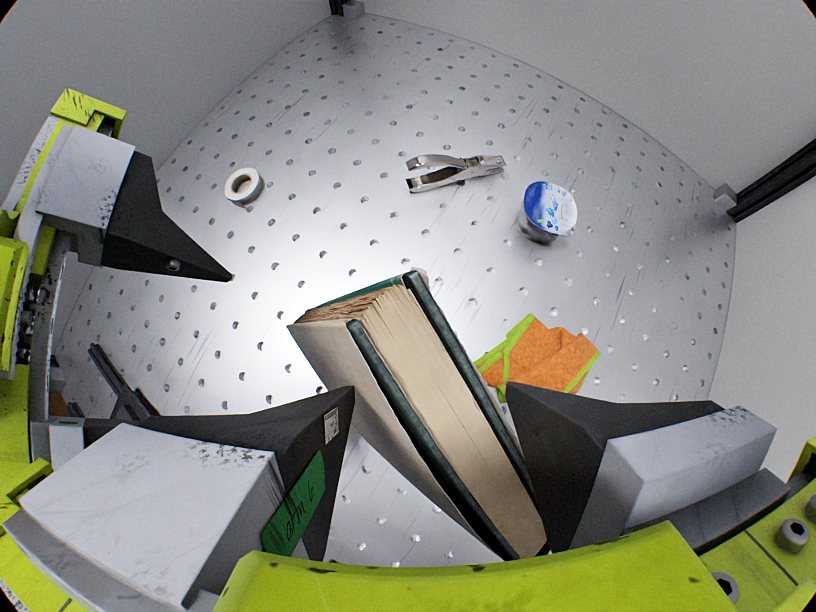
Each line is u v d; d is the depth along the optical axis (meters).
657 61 0.332
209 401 0.370
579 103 0.484
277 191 0.439
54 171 0.055
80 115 0.066
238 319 0.395
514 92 0.486
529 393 0.082
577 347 0.354
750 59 0.204
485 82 0.491
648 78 0.372
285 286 0.405
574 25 0.373
